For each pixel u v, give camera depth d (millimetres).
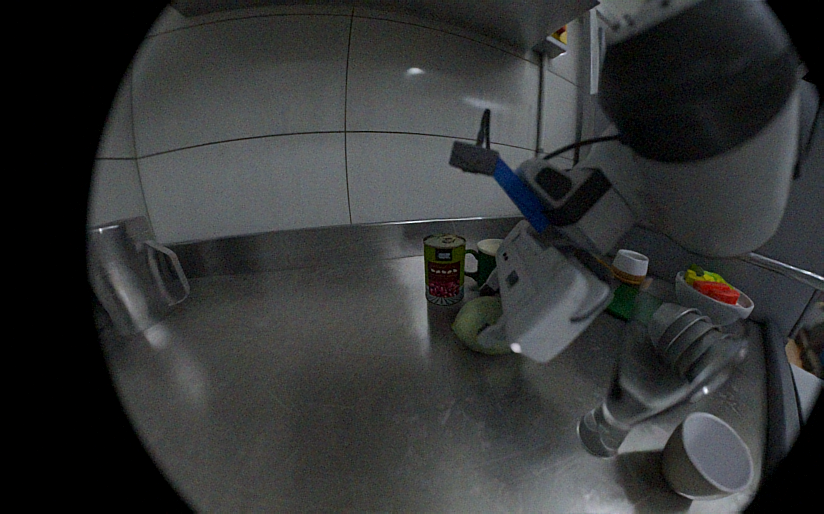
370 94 378
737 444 53
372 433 130
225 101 238
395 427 139
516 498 89
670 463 73
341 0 252
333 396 155
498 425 147
